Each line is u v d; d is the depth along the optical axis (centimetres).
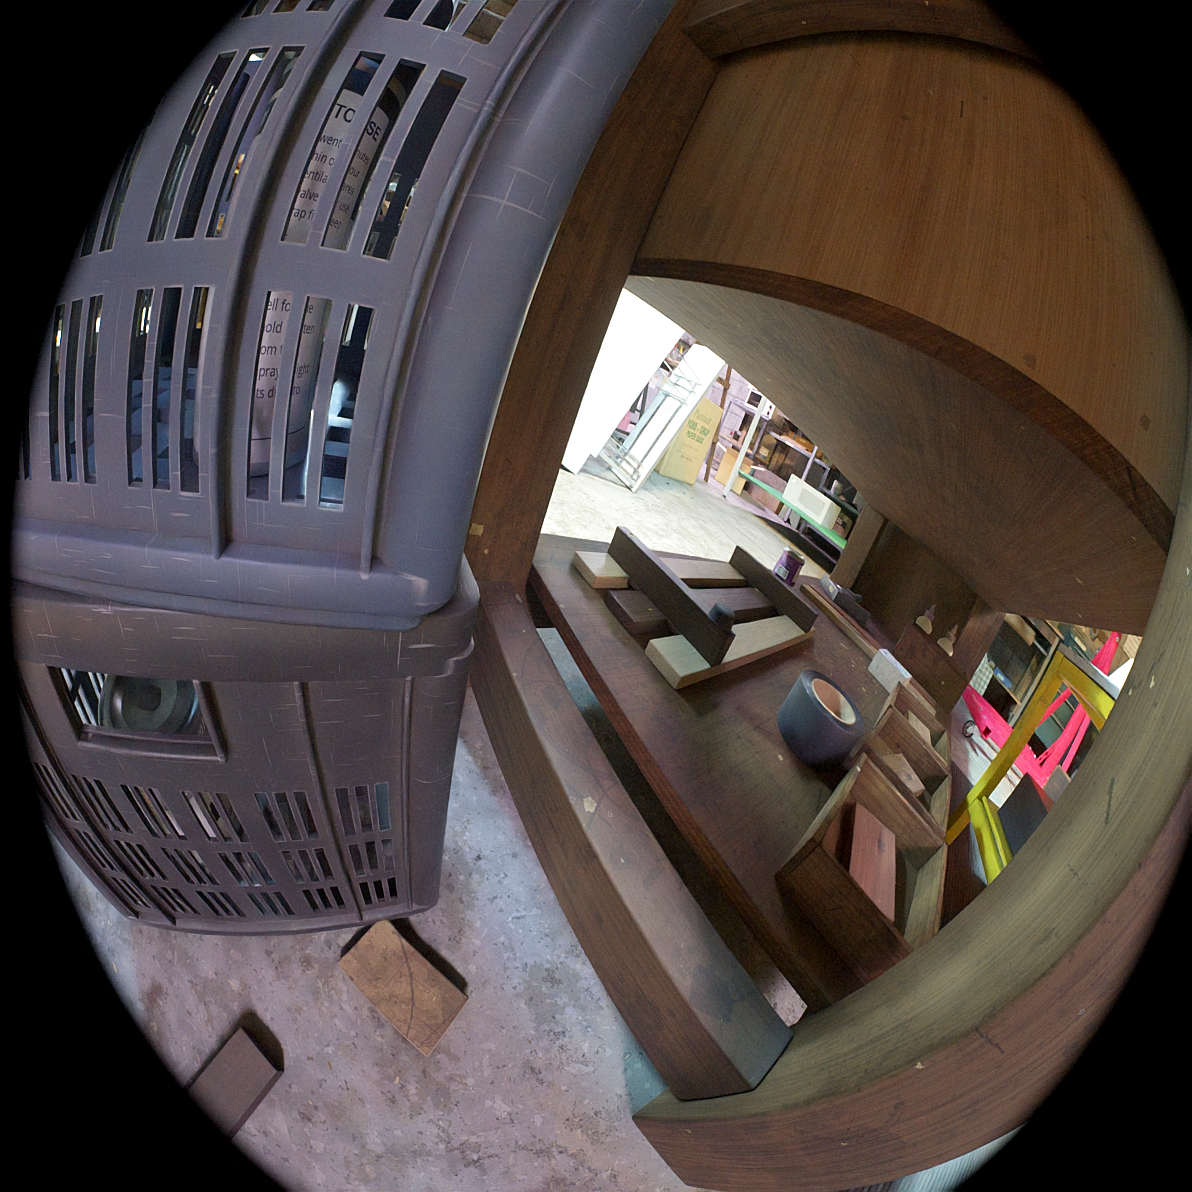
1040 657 196.5
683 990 15.7
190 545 5.2
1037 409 9.1
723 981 16.6
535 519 40.8
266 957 12.2
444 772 16.5
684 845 41.3
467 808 34.1
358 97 5.6
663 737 30.4
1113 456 5.6
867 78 11.3
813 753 34.2
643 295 38.0
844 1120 5.3
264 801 20.8
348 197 8.4
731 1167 7.7
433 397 7.6
